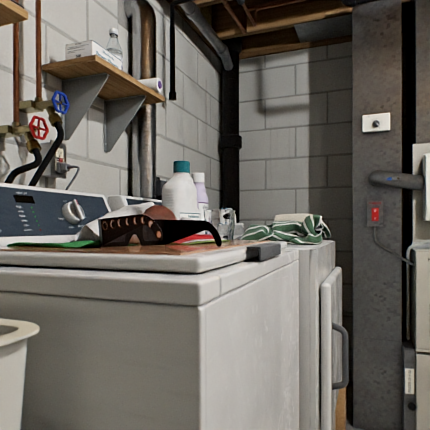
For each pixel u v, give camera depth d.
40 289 0.543
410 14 2.115
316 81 2.576
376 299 1.893
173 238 0.780
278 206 2.672
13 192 0.971
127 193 1.710
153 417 0.480
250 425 0.648
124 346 0.495
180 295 0.466
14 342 0.440
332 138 2.543
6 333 0.482
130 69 1.733
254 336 0.671
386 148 1.873
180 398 0.467
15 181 1.169
